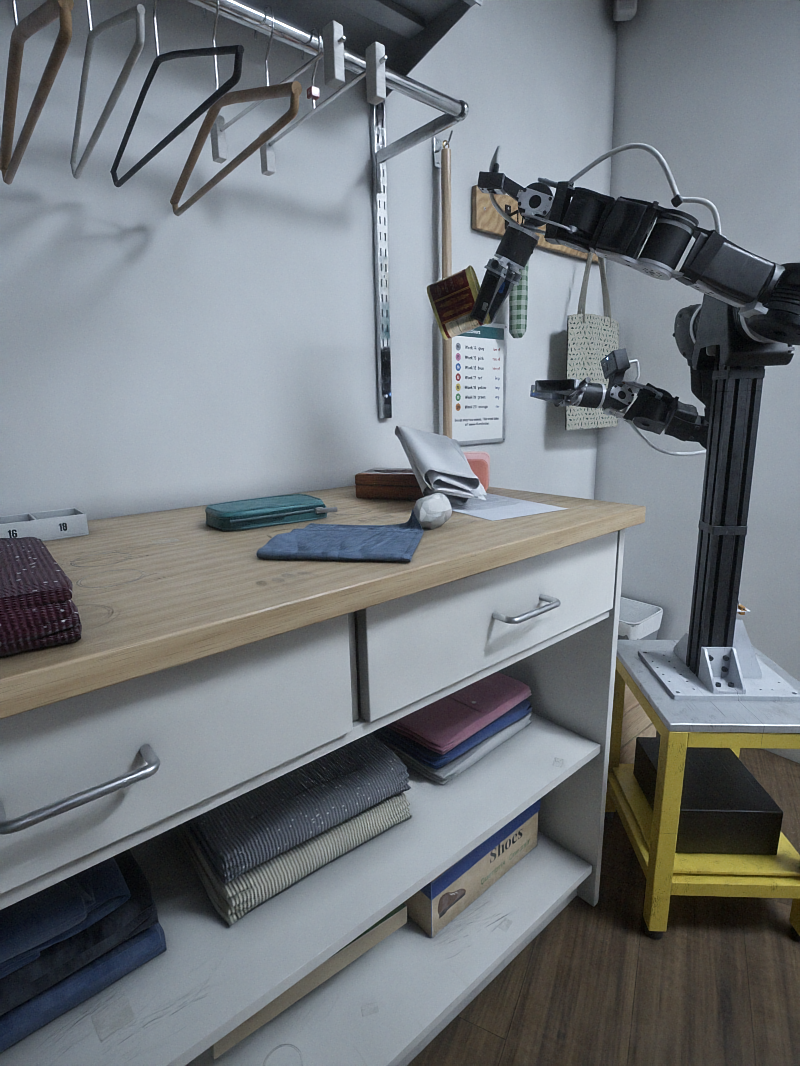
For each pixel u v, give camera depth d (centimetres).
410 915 103.4
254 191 104.4
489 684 114.9
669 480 177.7
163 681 49.4
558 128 157.2
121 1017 60.9
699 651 111.5
